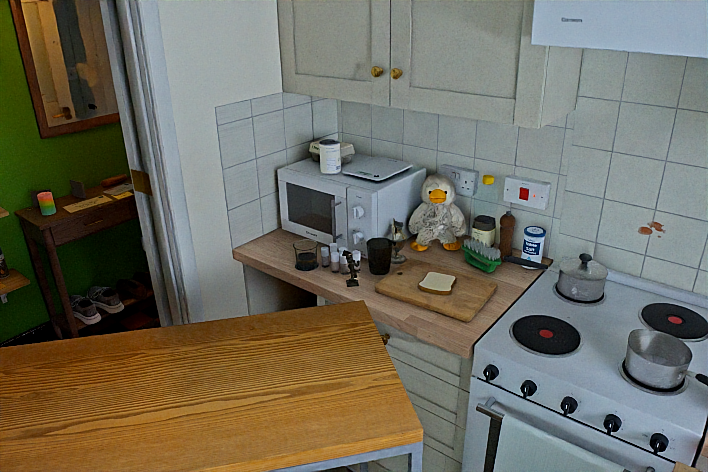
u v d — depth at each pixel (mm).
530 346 1397
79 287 3065
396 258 1856
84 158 2904
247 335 1357
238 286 2050
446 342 1462
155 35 1515
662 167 1529
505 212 1906
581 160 1674
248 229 2008
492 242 1910
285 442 1033
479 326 1502
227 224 1930
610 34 1114
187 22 1601
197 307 1893
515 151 1804
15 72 2521
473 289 1645
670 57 1422
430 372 1596
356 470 2140
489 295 1623
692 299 1560
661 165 1529
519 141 1783
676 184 1520
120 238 3199
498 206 1916
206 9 1641
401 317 1551
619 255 1697
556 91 1461
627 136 1563
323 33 1771
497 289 1680
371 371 1222
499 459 1408
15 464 981
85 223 2670
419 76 1600
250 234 2023
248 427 1071
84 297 2866
